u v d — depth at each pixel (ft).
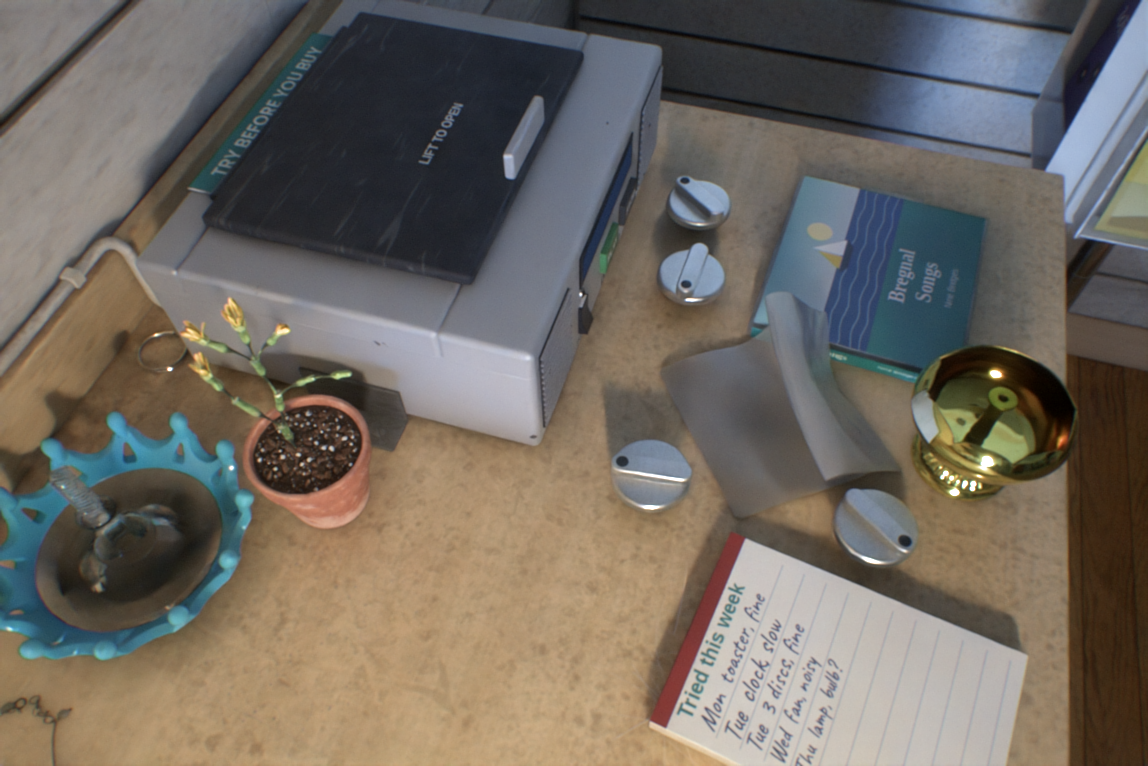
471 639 1.404
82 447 1.609
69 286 1.587
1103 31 2.973
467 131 1.610
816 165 2.034
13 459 1.537
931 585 1.454
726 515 1.527
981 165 2.032
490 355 1.380
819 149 2.065
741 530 1.511
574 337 1.645
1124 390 5.100
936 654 1.352
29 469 1.583
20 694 1.358
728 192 1.984
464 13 1.871
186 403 1.663
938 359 1.478
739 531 1.510
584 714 1.338
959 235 1.858
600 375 1.697
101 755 1.307
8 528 1.443
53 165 1.531
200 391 1.679
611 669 1.377
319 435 1.426
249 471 1.374
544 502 1.543
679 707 1.308
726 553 1.446
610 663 1.382
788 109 4.519
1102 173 2.810
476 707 1.344
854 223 1.879
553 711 1.341
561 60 1.730
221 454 1.463
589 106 1.695
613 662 1.383
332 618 1.425
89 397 1.672
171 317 1.583
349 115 1.637
